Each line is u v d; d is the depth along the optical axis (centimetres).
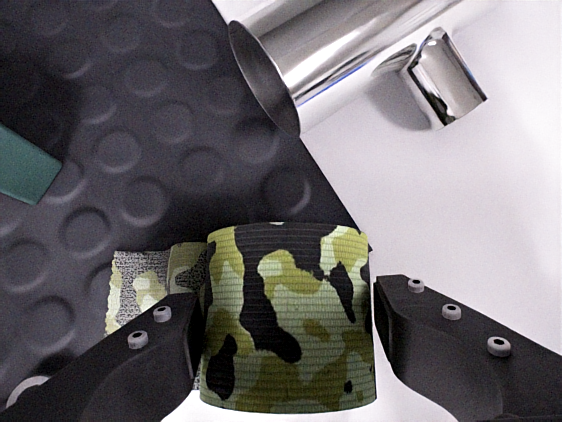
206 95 19.2
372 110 19.0
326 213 17.5
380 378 15.9
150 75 19.5
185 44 19.9
